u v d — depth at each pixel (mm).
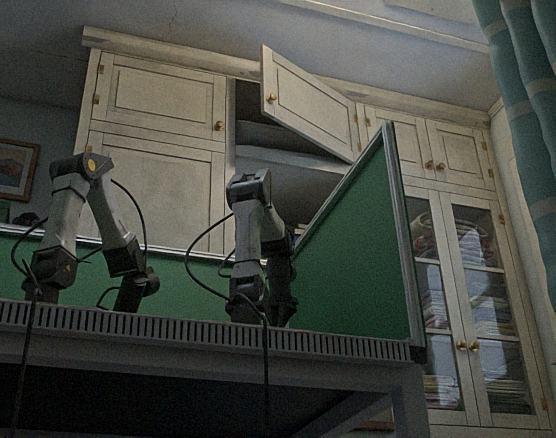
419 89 3011
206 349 1187
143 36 2699
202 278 2170
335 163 2741
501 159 3034
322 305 1909
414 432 1248
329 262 1905
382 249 1594
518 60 1477
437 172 2902
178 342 1154
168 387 1426
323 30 2696
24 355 1024
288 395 1497
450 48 2795
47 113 3020
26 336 1041
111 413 1596
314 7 2582
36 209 2762
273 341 1209
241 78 2818
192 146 2554
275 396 1501
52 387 1413
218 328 1188
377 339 1278
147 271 1624
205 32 2690
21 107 2992
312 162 2704
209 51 2777
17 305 1097
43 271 1287
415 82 2971
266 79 2553
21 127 2940
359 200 1766
